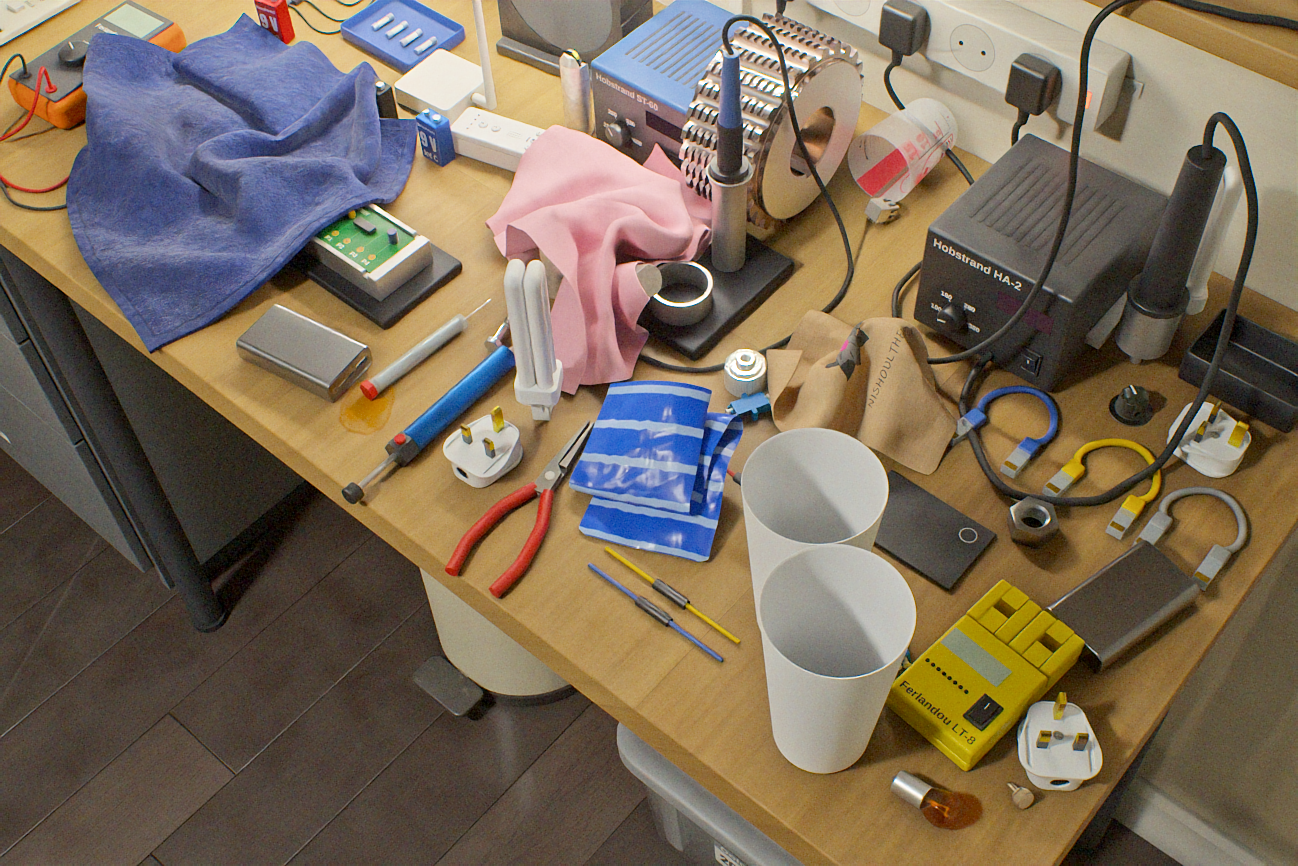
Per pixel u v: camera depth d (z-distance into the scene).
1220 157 0.949
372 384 1.106
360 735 1.889
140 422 1.759
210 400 1.154
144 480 1.735
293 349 1.120
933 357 1.124
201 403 1.825
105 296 1.192
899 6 1.156
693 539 1.008
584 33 1.311
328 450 1.085
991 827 0.886
